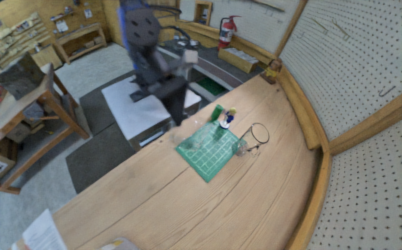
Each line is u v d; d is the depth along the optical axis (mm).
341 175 225
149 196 377
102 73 2469
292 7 422
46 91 788
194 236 319
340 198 183
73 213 325
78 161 1424
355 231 92
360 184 141
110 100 623
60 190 1218
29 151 1084
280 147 475
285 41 622
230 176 414
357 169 171
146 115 571
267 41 750
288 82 653
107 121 1753
